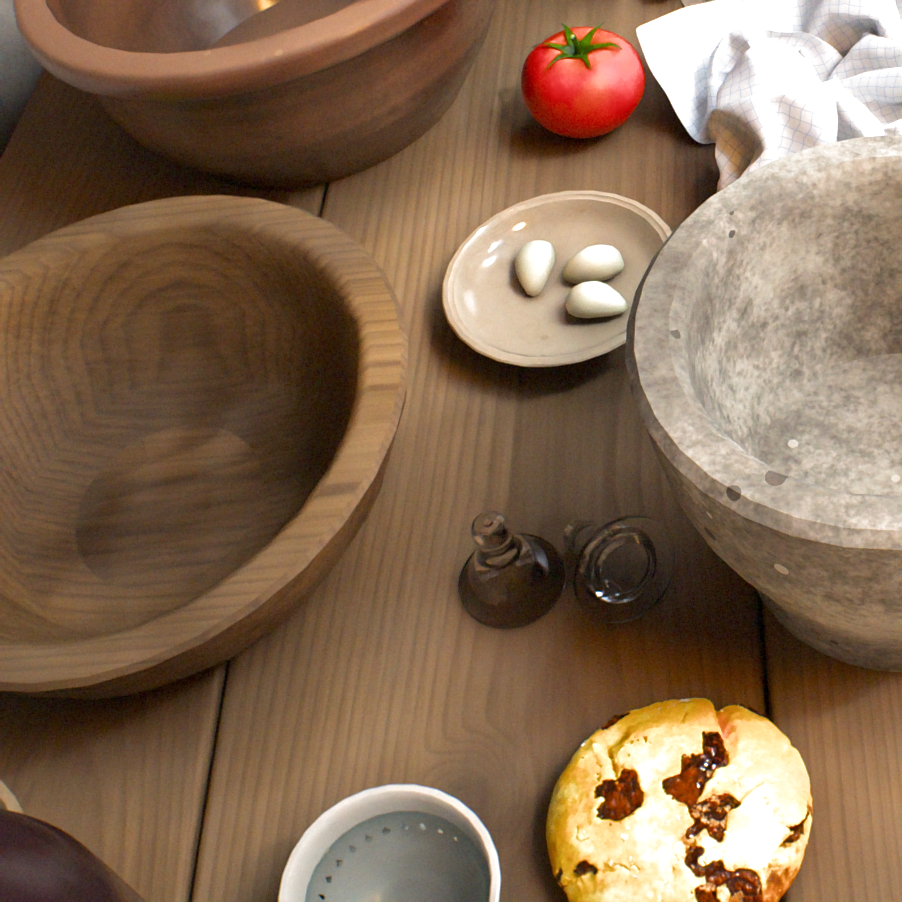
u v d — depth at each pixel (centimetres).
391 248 66.8
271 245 57.2
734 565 45.2
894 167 51.0
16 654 43.7
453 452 58.3
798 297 53.3
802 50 72.1
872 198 51.7
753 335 52.4
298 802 47.8
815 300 53.8
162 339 59.1
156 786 48.3
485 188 69.2
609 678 50.8
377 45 61.8
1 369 56.0
